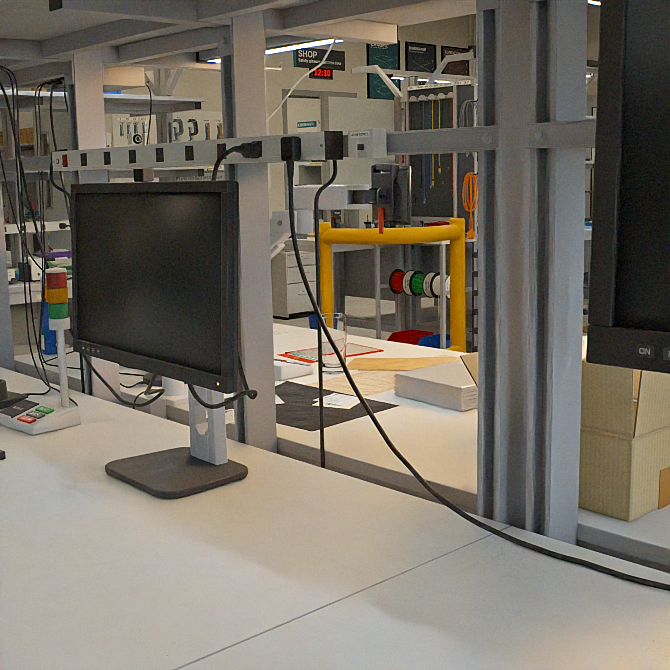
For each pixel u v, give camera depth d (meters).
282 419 1.947
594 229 0.644
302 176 14.333
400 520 1.368
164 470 1.580
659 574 1.160
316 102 14.786
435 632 1.030
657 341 0.620
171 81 4.980
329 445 1.757
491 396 1.374
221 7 1.548
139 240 1.513
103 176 2.152
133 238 1.527
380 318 6.336
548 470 1.280
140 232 1.509
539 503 1.335
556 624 1.040
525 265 1.332
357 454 1.696
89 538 1.322
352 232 4.743
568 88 1.212
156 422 1.948
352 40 1.877
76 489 1.534
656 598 1.095
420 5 1.507
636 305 0.632
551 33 1.188
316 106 14.798
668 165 0.608
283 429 1.874
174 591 1.147
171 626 1.056
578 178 1.248
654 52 0.607
